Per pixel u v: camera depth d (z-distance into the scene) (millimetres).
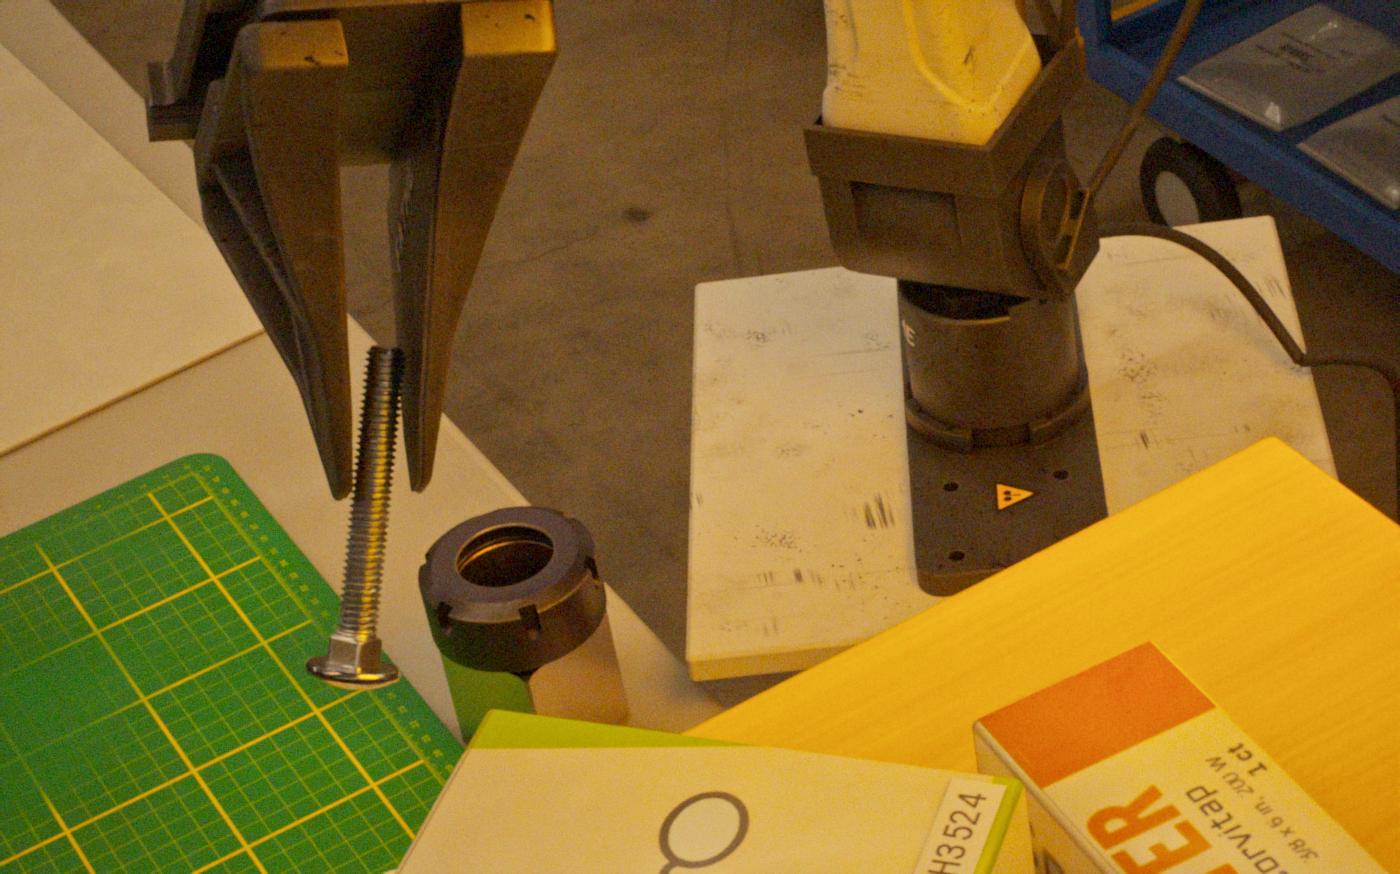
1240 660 566
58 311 1397
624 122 3232
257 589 1212
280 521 1250
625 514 2702
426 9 638
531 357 2916
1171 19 2808
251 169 696
